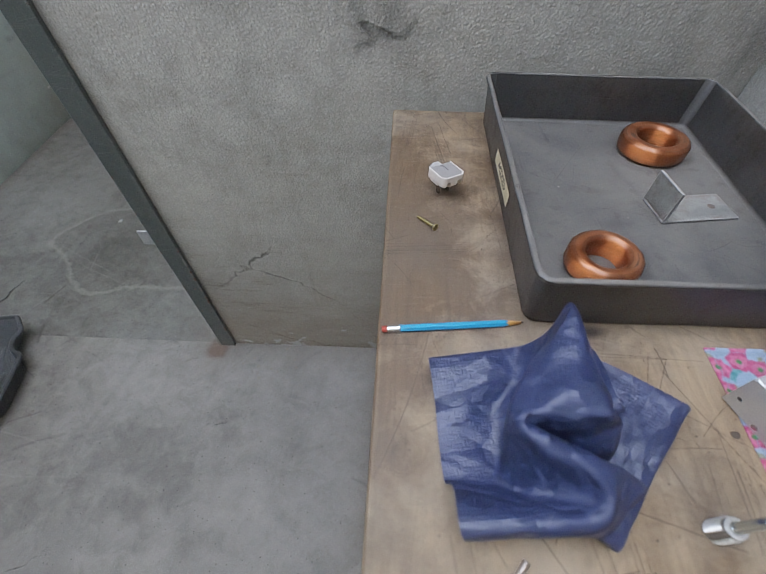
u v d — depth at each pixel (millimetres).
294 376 1258
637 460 289
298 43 587
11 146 1888
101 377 1247
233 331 1271
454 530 266
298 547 972
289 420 1170
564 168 515
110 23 574
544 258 416
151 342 1328
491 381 318
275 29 573
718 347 355
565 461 232
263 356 1300
